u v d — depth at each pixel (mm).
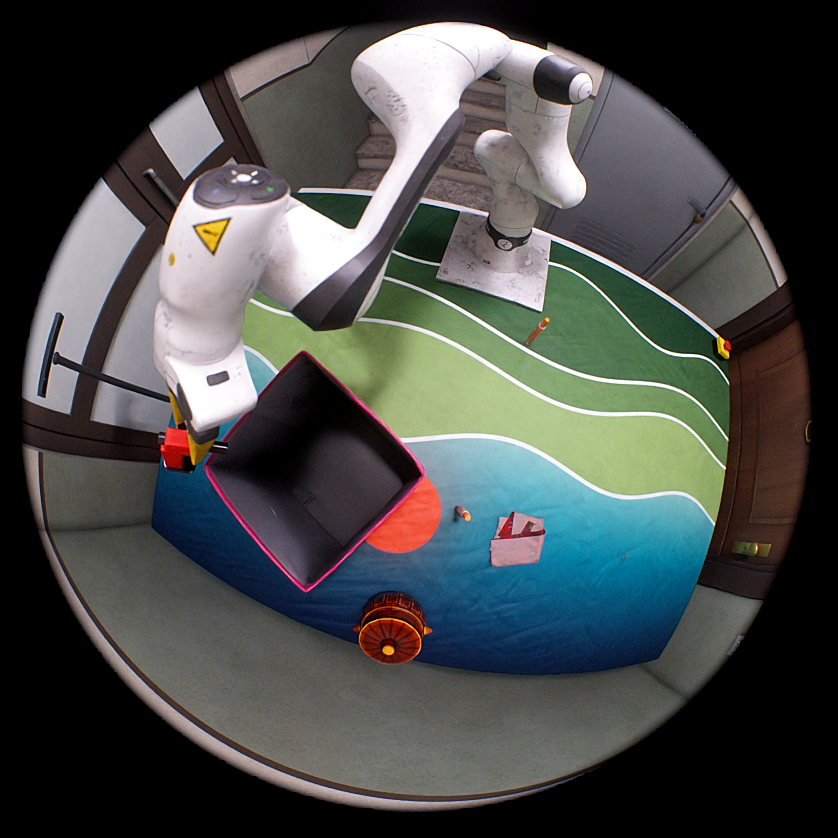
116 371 650
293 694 442
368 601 644
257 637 612
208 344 190
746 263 533
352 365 735
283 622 749
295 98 704
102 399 603
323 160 1246
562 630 613
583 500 672
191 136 438
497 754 322
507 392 718
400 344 741
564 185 390
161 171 431
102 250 390
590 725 371
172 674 276
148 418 871
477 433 704
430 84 125
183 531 670
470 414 711
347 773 216
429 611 637
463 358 733
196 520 676
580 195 404
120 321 606
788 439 365
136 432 796
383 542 668
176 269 131
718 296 829
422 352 737
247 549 665
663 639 570
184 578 688
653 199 818
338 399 708
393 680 628
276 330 756
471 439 702
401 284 769
